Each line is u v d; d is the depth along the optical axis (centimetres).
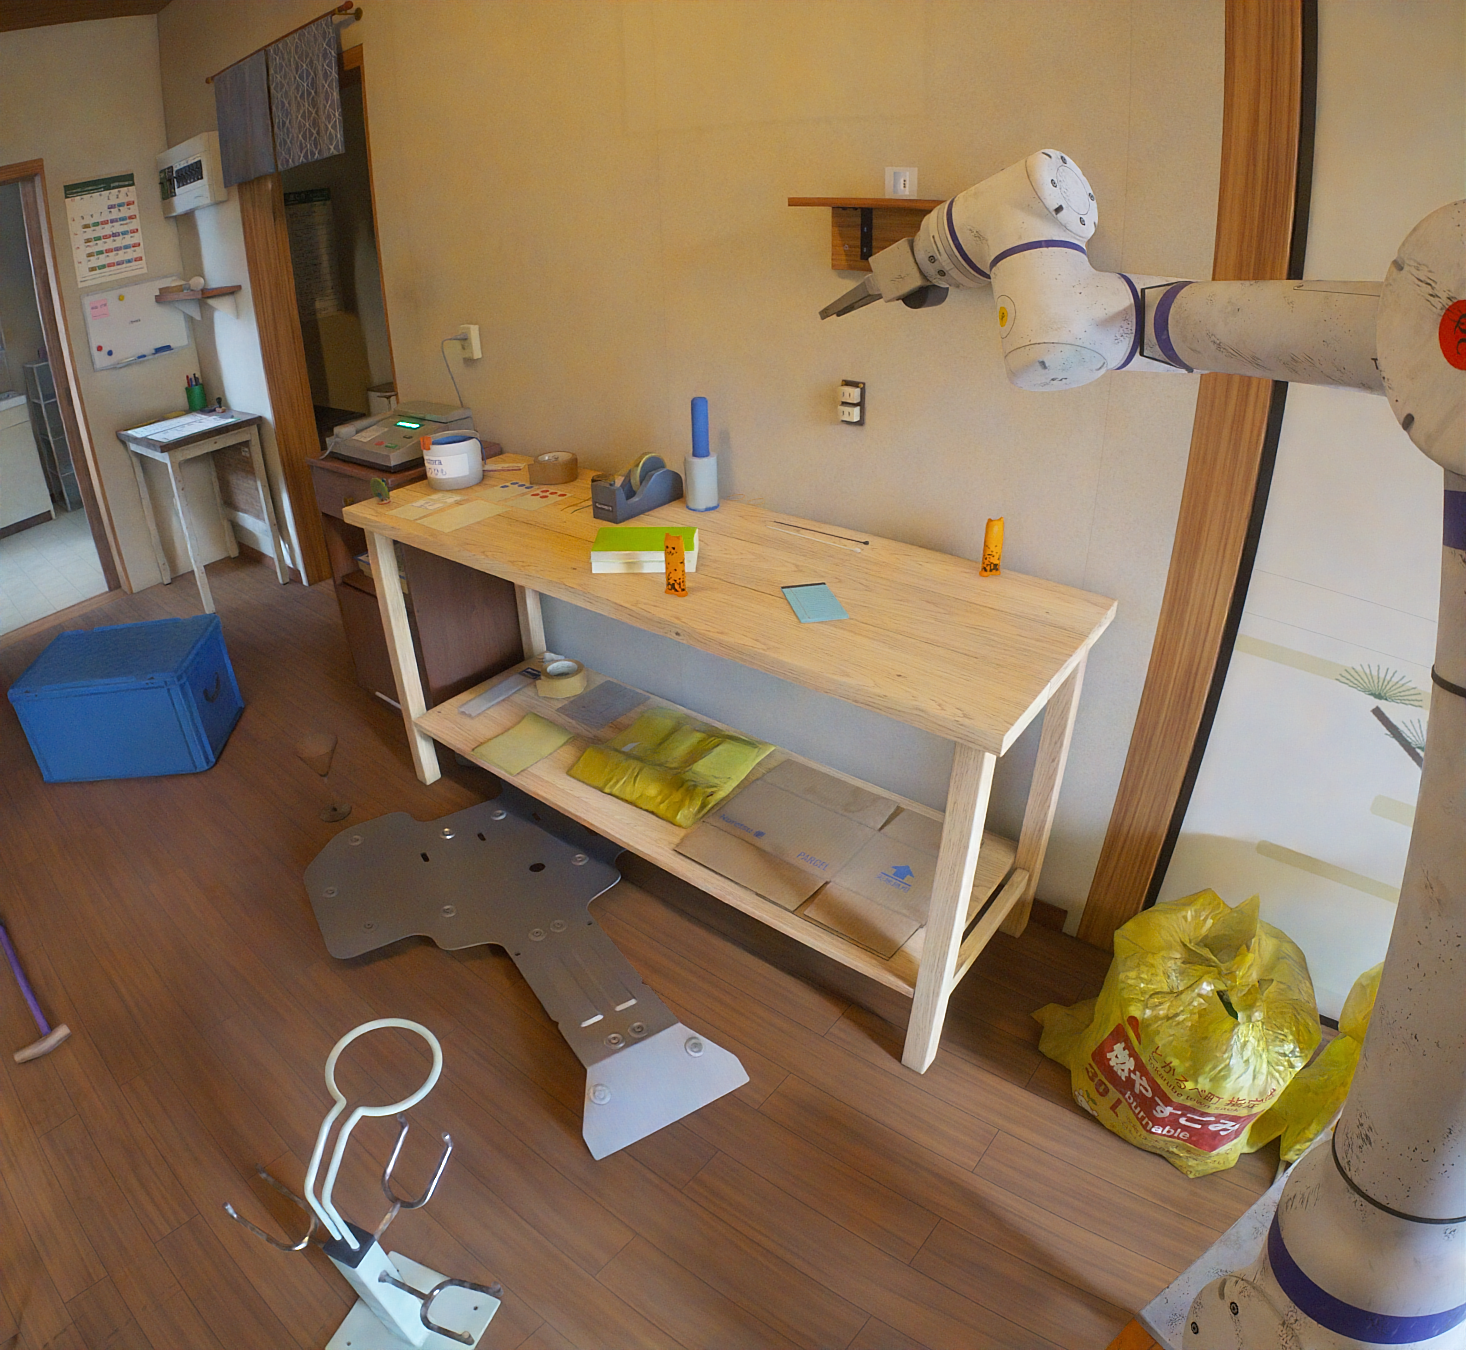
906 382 152.1
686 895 192.0
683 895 192.0
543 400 214.0
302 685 277.5
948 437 151.3
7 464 429.3
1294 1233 38.6
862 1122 140.2
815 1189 129.3
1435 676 34.2
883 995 165.0
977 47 118.0
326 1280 112.8
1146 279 78.8
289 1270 113.6
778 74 140.8
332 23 198.7
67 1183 120.6
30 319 449.6
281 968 171.8
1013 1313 107.0
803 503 177.2
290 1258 115.5
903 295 95.3
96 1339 96.2
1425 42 79.2
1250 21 91.6
